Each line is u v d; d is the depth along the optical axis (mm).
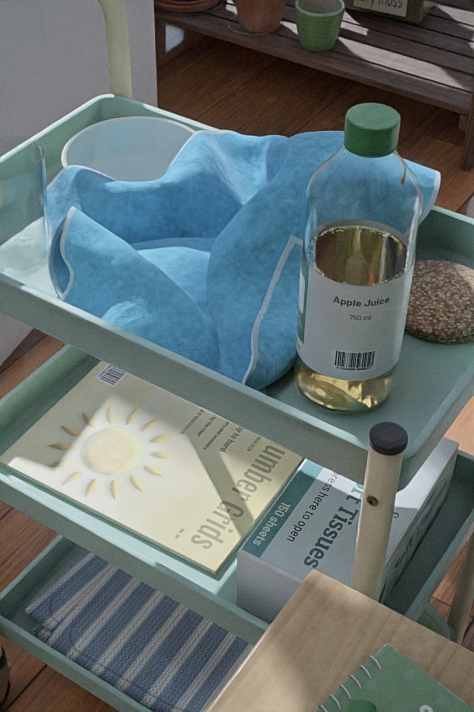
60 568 1275
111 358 780
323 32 2205
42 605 1223
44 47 1563
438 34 2310
